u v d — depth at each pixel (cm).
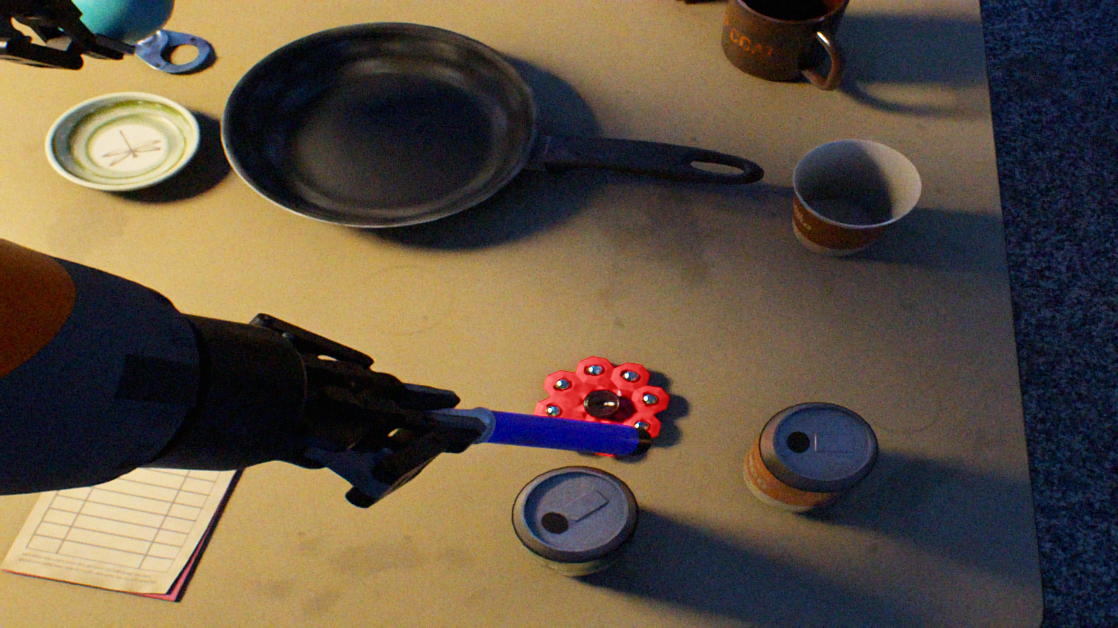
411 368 82.7
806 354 85.7
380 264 86.0
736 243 89.2
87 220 85.6
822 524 80.3
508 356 83.7
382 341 83.4
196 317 48.5
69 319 40.3
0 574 74.5
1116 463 160.5
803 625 77.2
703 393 83.7
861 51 98.0
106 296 42.5
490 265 86.7
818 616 77.6
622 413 81.5
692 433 82.3
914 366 86.0
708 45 97.0
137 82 91.0
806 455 71.1
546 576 77.2
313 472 78.9
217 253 85.3
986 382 85.9
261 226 86.5
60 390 39.6
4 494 42.2
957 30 99.9
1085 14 194.5
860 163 86.2
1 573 74.5
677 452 81.7
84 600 74.2
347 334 83.4
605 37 96.5
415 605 75.8
